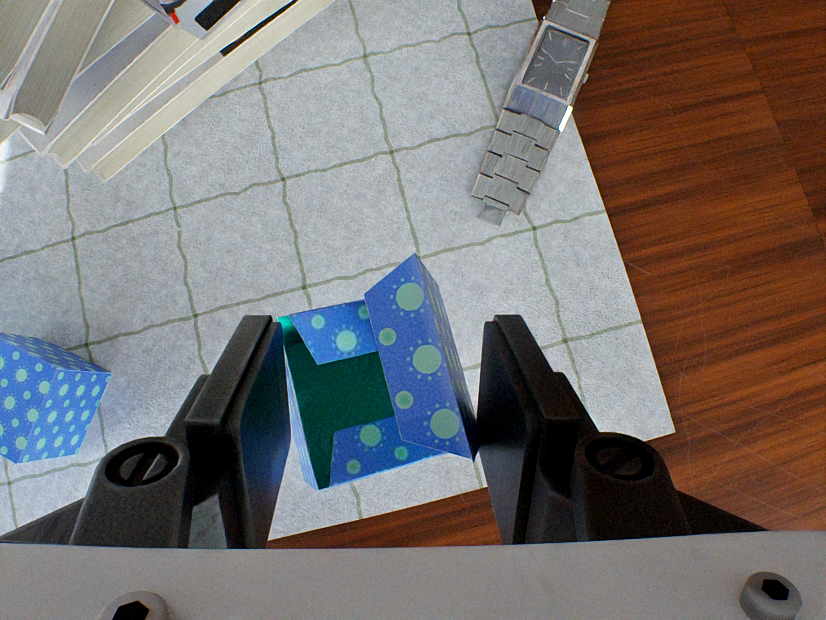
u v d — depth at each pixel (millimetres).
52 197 240
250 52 242
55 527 65
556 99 233
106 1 139
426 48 249
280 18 238
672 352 230
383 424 122
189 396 94
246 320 105
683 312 232
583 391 225
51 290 234
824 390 226
